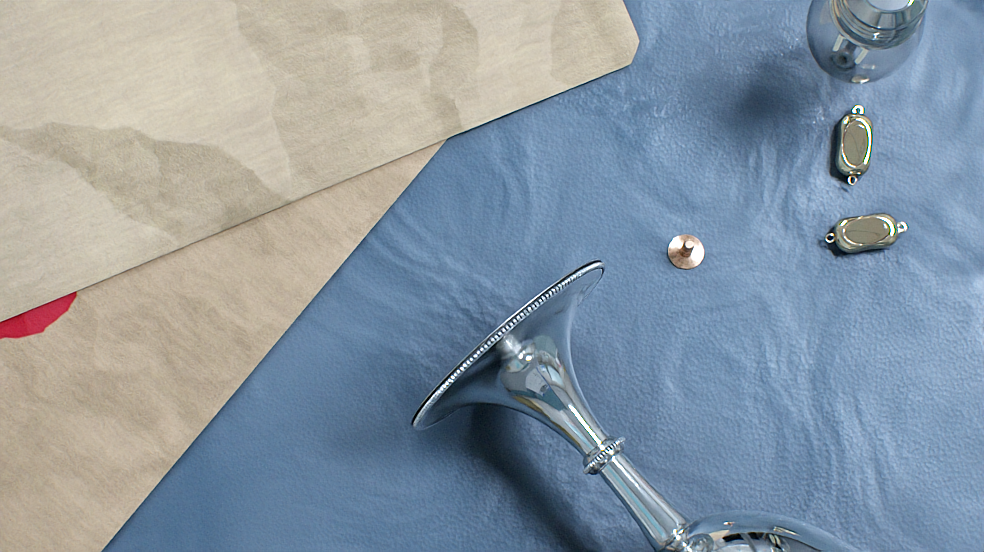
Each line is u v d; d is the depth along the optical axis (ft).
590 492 2.510
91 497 2.490
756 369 2.536
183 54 2.568
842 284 2.553
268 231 2.542
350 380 2.523
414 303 2.538
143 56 2.566
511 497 2.507
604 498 2.510
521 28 2.581
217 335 2.522
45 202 2.538
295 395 2.519
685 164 2.570
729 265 2.554
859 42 2.368
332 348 2.528
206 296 2.529
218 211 2.538
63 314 2.523
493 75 2.571
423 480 2.508
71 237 2.531
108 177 2.544
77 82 2.560
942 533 2.513
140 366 2.516
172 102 2.559
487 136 2.570
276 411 2.516
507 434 2.518
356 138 2.555
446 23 2.580
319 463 2.508
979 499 2.520
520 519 2.504
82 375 2.513
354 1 2.582
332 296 2.537
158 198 2.540
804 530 2.320
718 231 2.559
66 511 2.488
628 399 2.527
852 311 2.549
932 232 2.565
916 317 2.550
